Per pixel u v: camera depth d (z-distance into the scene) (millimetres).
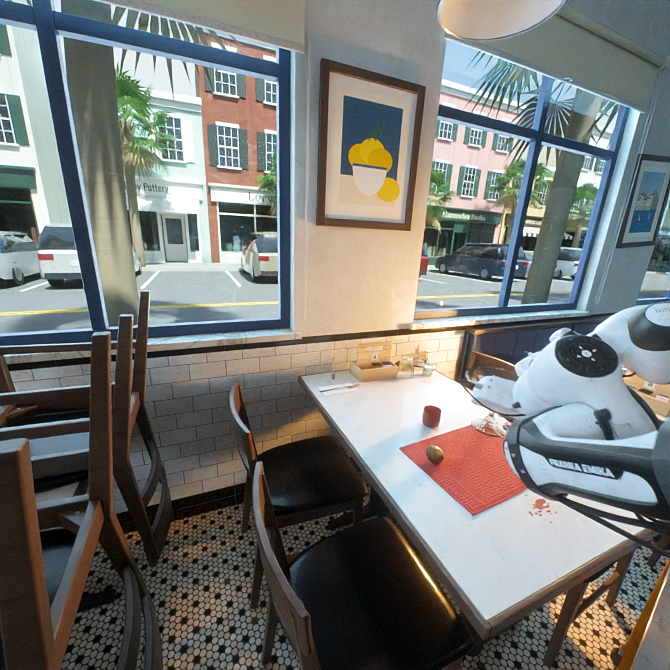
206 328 1436
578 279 2403
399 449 1029
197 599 1255
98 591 1262
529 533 744
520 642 1164
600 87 1802
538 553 696
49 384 1207
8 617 327
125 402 815
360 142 1379
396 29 1307
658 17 1838
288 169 1368
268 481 1271
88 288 1216
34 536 321
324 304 1561
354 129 1352
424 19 1337
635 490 276
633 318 612
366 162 1416
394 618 820
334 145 1341
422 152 1520
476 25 926
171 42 1092
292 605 522
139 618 673
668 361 591
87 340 1266
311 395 1369
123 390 804
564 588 639
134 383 1132
